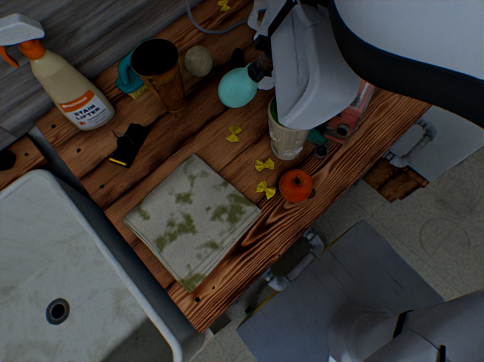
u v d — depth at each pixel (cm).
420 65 10.3
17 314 89.9
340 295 71.9
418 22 9.6
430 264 139.4
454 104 10.3
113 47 72.6
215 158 64.7
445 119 94.5
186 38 76.9
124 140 65.3
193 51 66.8
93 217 71.2
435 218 146.4
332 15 12.7
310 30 25.2
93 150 67.3
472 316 35.9
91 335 86.6
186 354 58.2
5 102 63.9
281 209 60.0
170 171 64.3
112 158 65.1
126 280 58.7
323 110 27.7
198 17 79.1
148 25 75.1
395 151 122.7
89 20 64.4
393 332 46.6
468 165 154.6
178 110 69.0
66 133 69.3
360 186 154.2
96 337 86.4
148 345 84.9
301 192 55.6
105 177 64.8
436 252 141.0
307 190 55.9
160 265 57.7
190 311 54.5
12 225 74.5
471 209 146.9
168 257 57.3
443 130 97.9
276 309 71.7
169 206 60.3
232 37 76.1
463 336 34.7
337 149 63.7
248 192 61.6
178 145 66.4
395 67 11.2
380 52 11.2
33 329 88.2
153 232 59.1
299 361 67.7
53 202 78.9
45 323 88.5
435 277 137.3
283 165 63.2
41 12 57.2
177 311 72.3
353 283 72.6
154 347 84.6
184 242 58.2
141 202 60.4
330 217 149.7
